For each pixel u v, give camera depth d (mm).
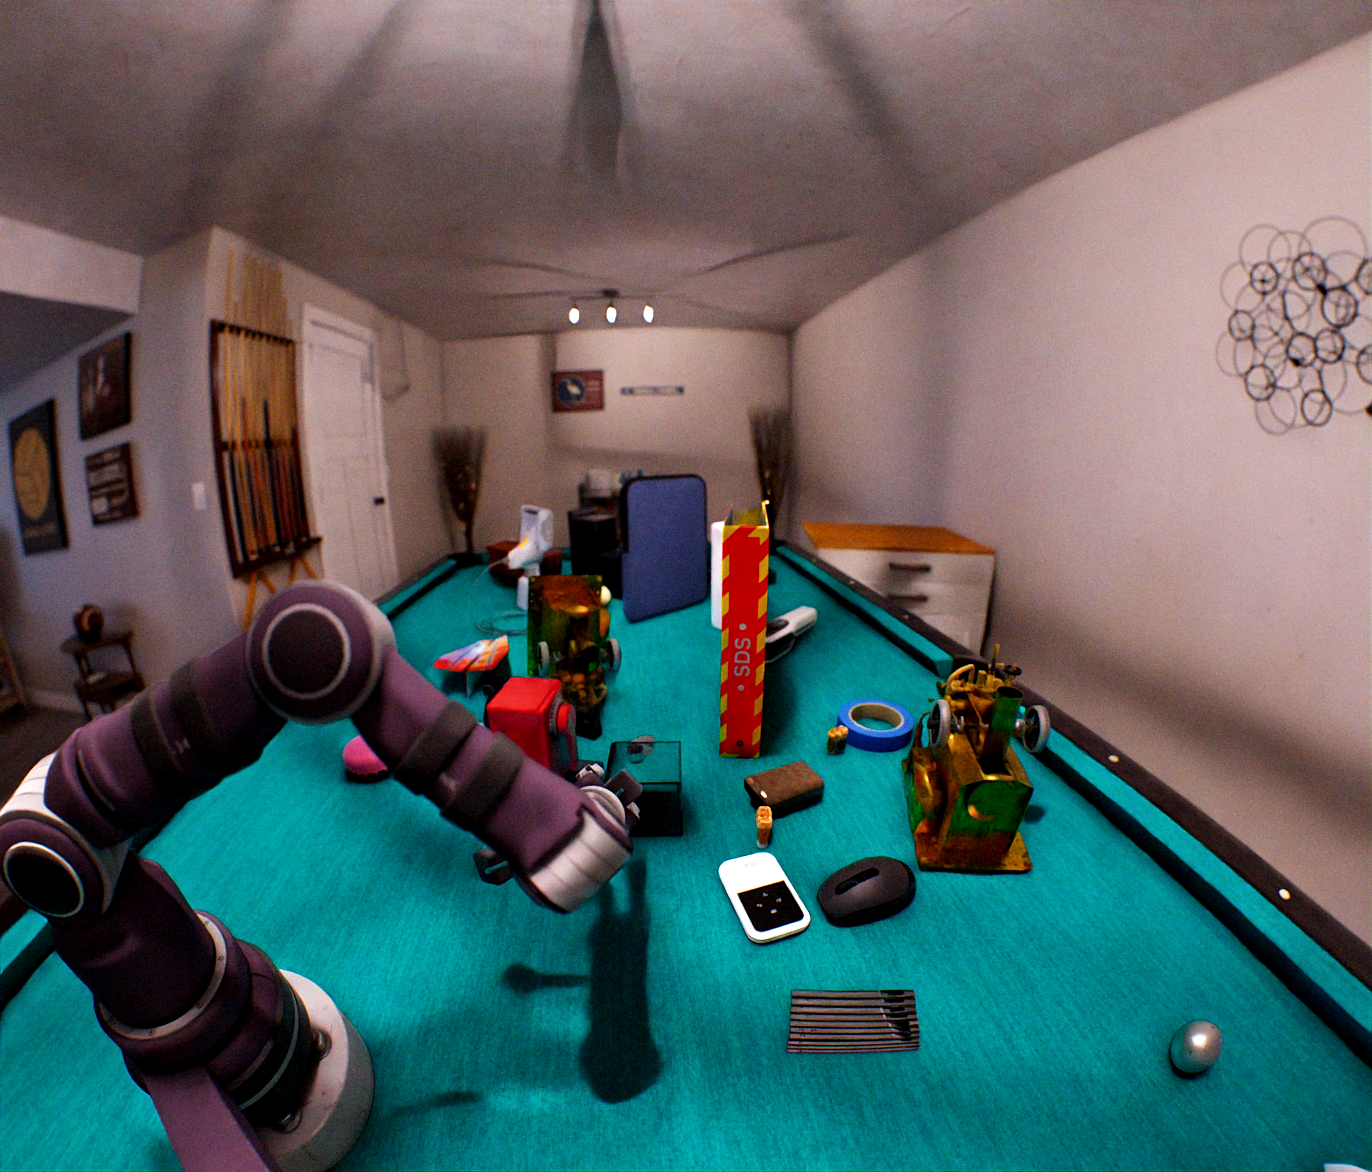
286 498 2004
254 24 408
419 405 3732
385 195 1460
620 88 1056
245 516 1696
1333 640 555
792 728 704
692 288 3163
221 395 1498
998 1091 197
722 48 877
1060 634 1608
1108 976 254
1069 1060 199
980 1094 200
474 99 1006
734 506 4895
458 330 3799
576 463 4598
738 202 1872
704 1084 242
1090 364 1318
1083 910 329
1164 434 1070
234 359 1502
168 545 1530
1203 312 819
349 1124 161
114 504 1387
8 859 67
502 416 4383
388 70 767
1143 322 1049
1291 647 683
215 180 917
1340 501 520
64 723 1489
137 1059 88
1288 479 668
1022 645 1828
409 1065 230
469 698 792
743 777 596
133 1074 87
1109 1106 150
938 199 1625
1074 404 1432
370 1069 213
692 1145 198
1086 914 324
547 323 3917
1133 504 1233
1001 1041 235
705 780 593
